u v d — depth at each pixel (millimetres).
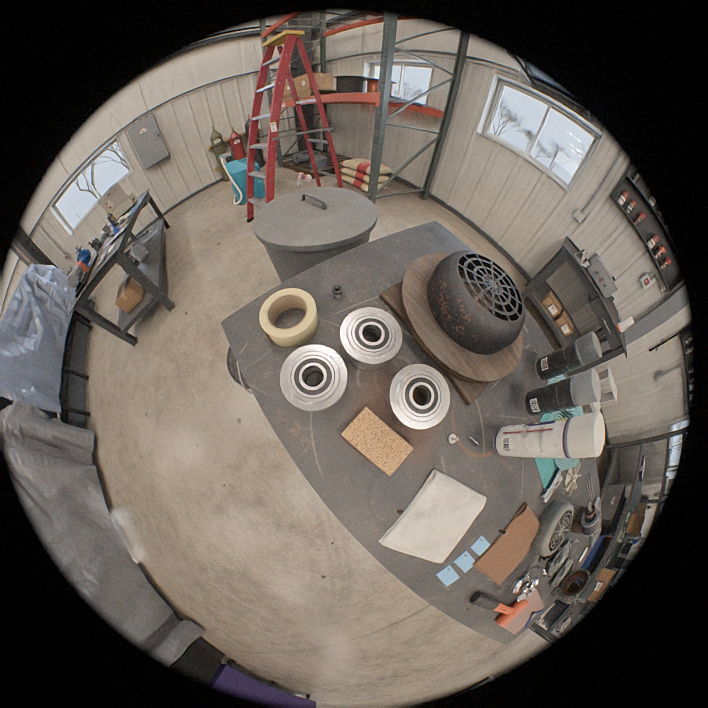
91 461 755
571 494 241
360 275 442
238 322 400
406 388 310
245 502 971
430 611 607
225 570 747
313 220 596
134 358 1260
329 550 883
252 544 865
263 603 653
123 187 1032
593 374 161
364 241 696
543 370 344
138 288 1125
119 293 989
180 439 1073
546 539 171
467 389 342
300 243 579
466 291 283
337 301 417
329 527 942
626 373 600
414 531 264
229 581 707
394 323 349
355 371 368
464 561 231
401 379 316
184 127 941
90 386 1124
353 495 297
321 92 995
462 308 289
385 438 303
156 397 1159
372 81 512
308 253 628
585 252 582
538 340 404
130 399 1133
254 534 895
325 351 330
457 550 245
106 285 1686
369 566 836
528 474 289
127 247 2015
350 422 339
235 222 1831
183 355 1278
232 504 957
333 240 584
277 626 540
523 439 238
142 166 1022
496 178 1136
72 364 942
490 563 214
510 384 362
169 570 615
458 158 1294
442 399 304
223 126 1409
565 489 253
